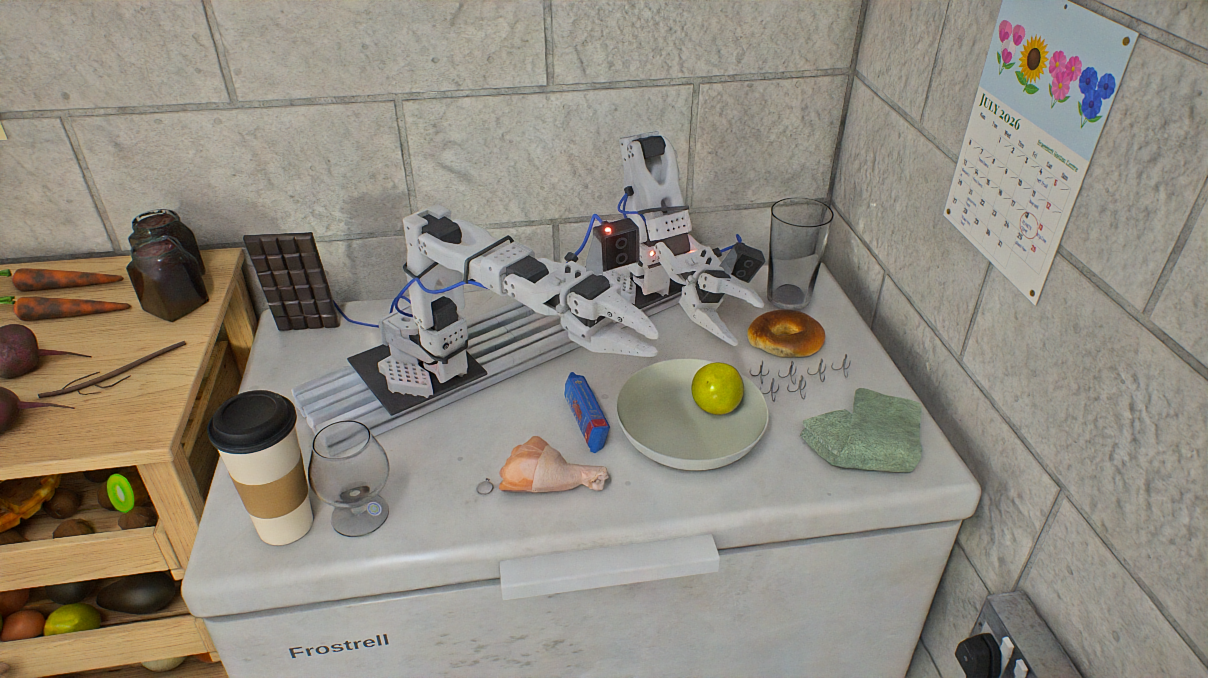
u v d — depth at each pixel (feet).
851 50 4.287
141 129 3.967
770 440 3.460
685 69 4.206
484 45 3.983
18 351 3.449
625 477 3.293
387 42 3.907
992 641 3.236
